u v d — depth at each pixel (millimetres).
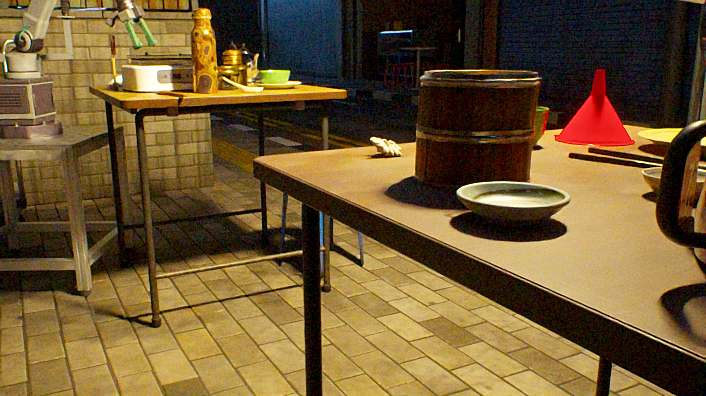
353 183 704
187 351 1918
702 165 769
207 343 1968
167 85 2115
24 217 3436
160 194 3949
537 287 404
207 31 2006
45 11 2294
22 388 1714
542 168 785
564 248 477
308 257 860
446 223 545
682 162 386
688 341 327
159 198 3853
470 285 464
